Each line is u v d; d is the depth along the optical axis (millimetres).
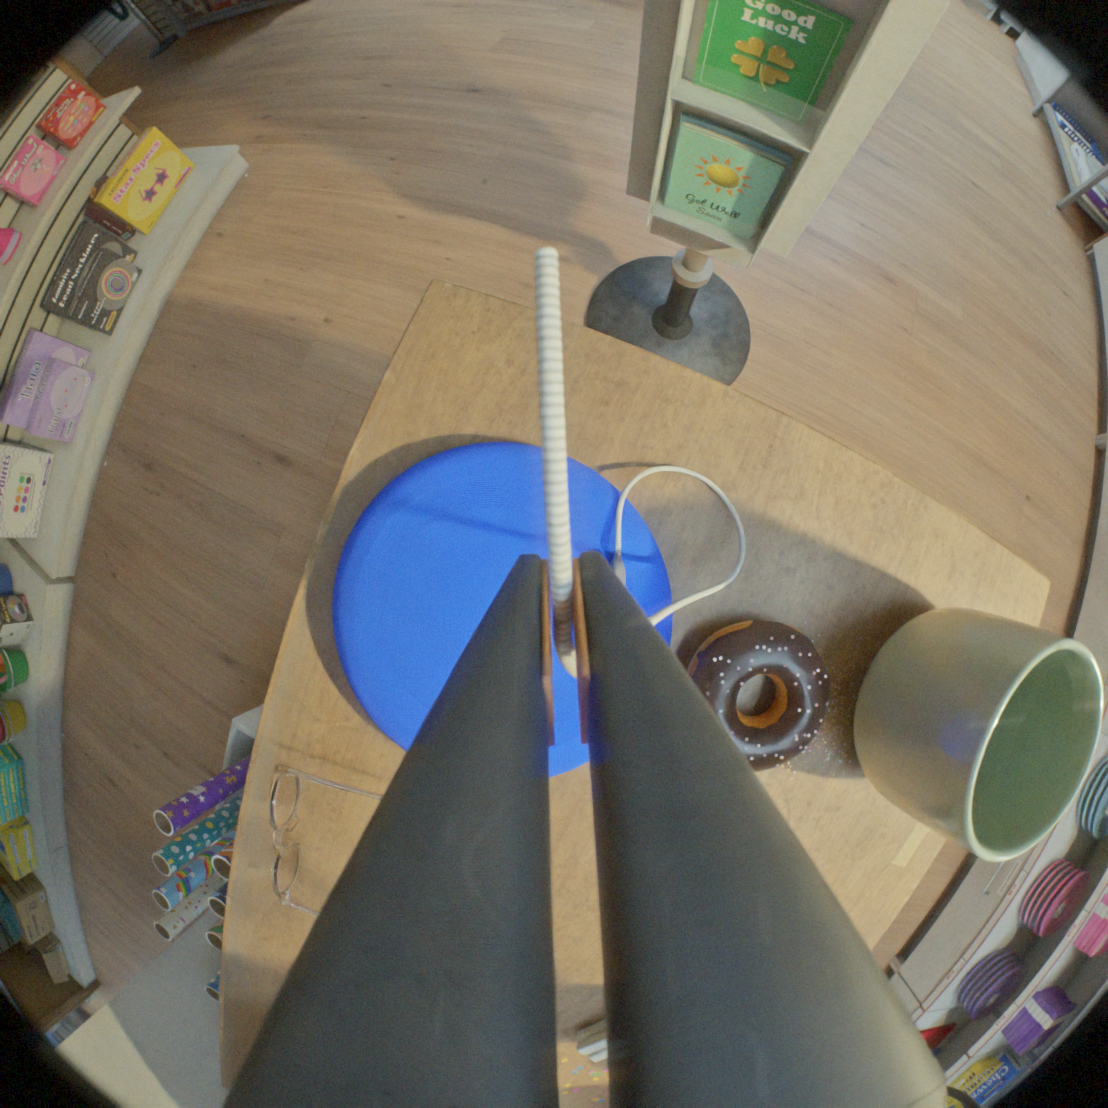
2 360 1007
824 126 346
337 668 374
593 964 364
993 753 291
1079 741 201
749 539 358
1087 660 189
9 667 1103
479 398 368
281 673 376
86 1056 245
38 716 1226
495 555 334
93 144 727
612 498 337
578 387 364
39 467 1169
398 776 59
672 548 361
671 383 361
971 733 202
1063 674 224
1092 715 192
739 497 358
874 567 353
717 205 585
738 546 358
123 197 1003
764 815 53
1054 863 827
